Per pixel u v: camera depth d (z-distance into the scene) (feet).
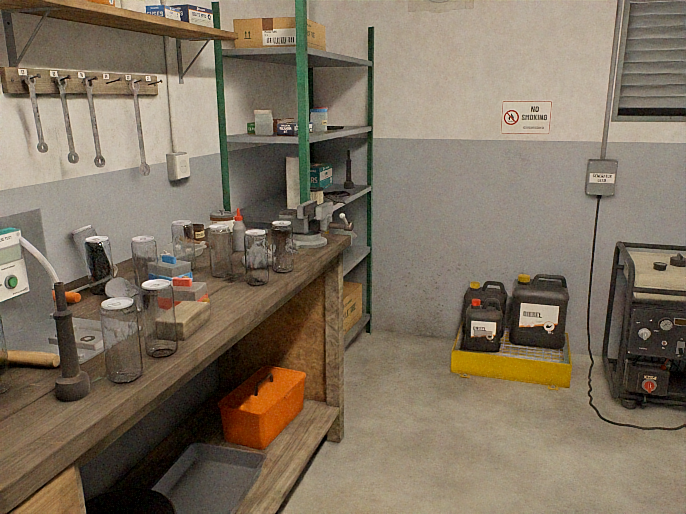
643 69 9.750
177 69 7.127
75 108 5.604
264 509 6.054
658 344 8.565
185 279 4.902
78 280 5.734
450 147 10.777
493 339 10.041
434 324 11.753
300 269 6.070
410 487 7.253
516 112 10.262
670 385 9.183
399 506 6.916
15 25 4.897
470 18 10.120
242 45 7.953
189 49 7.337
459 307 11.502
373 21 10.631
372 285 11.954
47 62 5.244
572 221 10.448
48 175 5.354
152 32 6.403
